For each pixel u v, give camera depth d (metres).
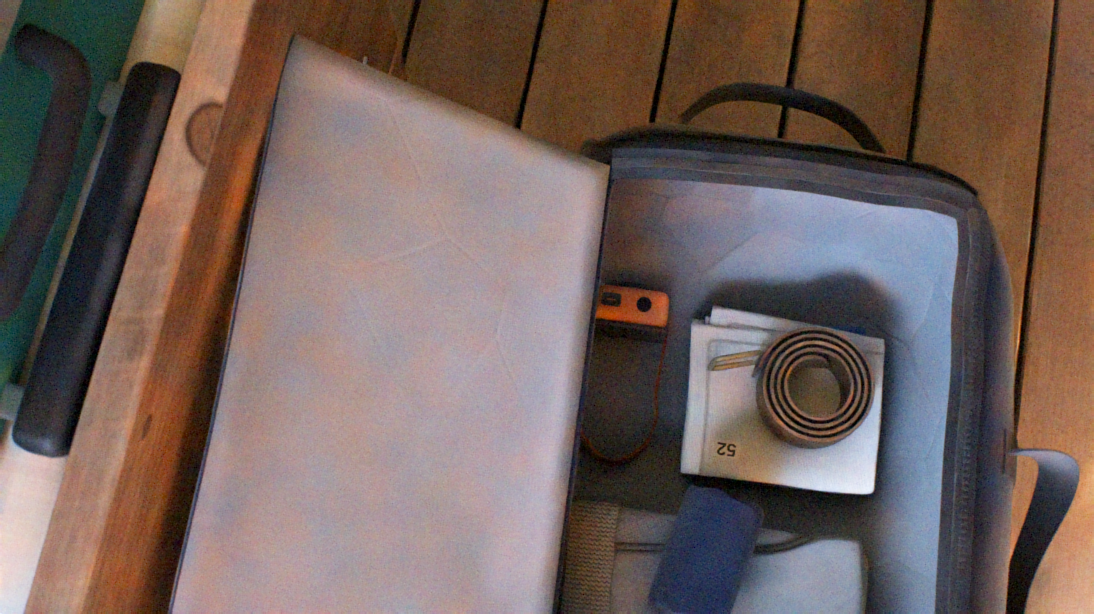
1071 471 0.819
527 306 0.764
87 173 0.619
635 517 0.938
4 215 0.543
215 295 0.646
